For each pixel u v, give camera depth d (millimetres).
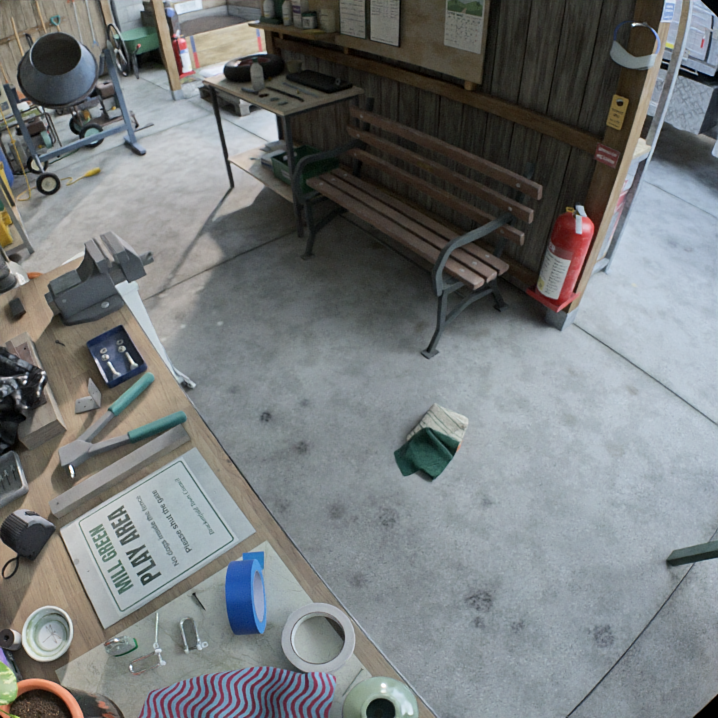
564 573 1538
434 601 1510
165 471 878
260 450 1938
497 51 1827
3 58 5121
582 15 1456
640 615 1408
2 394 920
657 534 1596
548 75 1711
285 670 631
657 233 2880
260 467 1885
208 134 4165
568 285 1974
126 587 729
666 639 1339
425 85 2201
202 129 4264
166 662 650
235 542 783
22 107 4788
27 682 495
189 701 597
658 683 1245
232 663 651
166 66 4654
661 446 1845
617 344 2240
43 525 768
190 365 2263
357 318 2429
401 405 2060
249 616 615
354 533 1688
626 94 1456
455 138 2294
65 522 810
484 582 1542
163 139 4175
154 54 6242
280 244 2893
